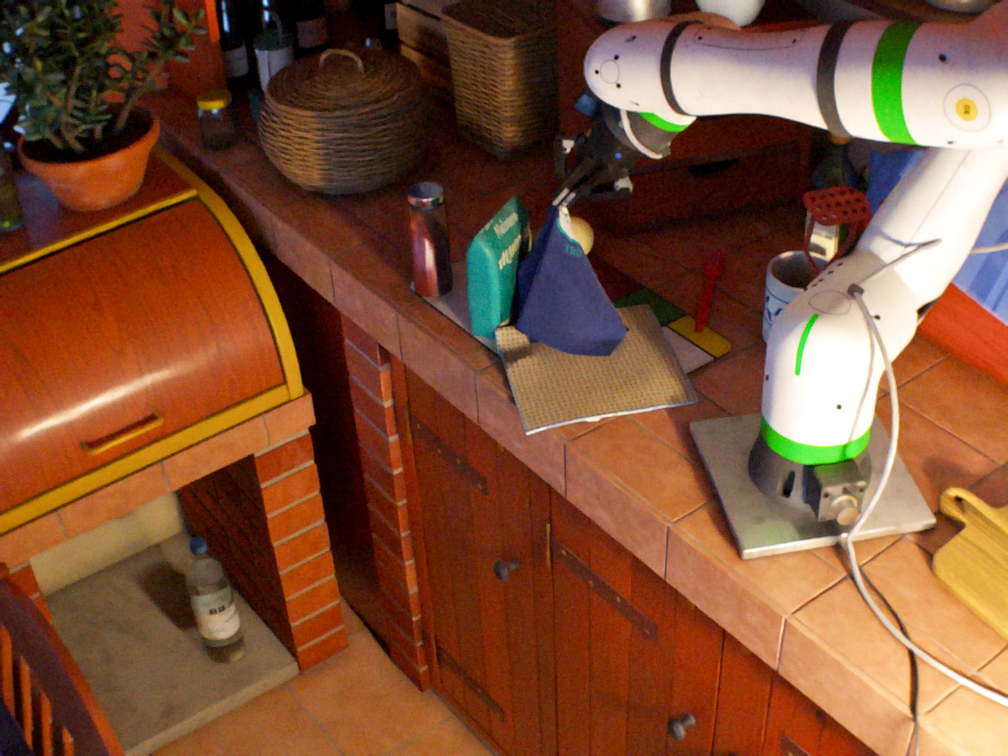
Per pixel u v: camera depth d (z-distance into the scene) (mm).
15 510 2118
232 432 2329
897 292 1575
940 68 1234
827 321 1505
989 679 1419
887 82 1271
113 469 2207
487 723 2554
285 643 2788
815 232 1913
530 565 2108
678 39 1442
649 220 2163
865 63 1284
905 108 1269
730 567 1579
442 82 2558
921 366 1872
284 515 2533
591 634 2031
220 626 2689
